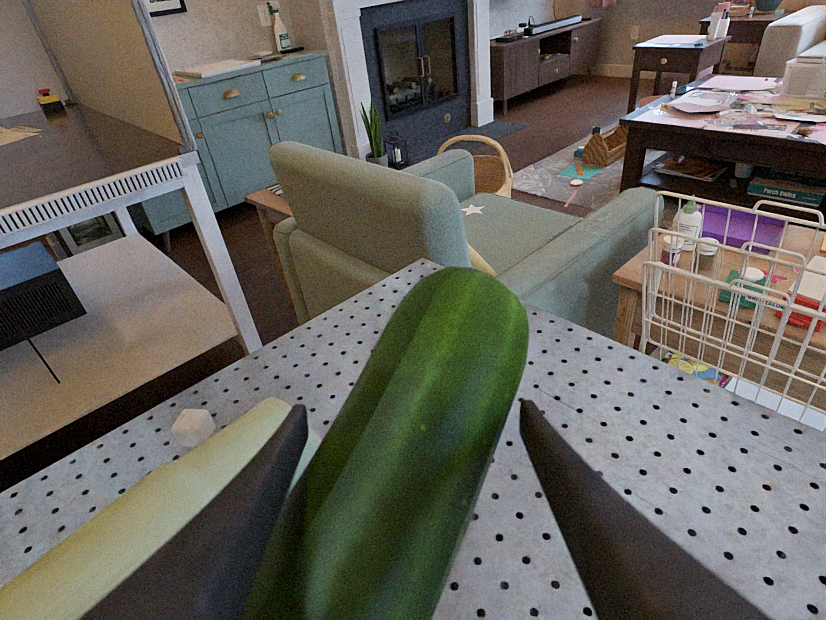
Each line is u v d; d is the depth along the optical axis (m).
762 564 0.343
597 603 0.077
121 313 1.797
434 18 3.451
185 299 1.832
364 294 0.681
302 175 1.141
